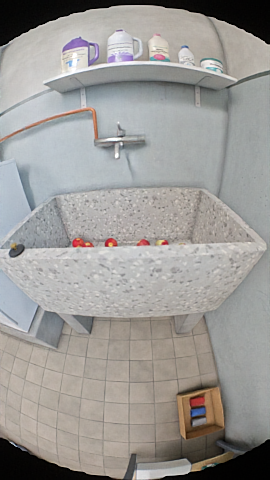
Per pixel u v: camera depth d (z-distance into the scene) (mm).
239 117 413
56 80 284
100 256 326
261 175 405
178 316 857
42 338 655
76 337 871
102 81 389
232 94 376
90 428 343
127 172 714
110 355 780
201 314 676
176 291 424
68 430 295
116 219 832
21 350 705
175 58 309
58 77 270
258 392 247
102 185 756
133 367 714
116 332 919
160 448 223
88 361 735
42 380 564
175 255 320
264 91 202
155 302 471
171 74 334
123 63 263
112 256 325
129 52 242
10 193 557
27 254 337
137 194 747
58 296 459
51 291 437
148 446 245
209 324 871
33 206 811
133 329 937
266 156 350
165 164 686
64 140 586
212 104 461
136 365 724
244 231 400
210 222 641
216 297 474
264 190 406
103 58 311
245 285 546
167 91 444
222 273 371
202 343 805
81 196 746
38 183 719
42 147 591
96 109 501
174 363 718
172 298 455
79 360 733
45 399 452
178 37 195
